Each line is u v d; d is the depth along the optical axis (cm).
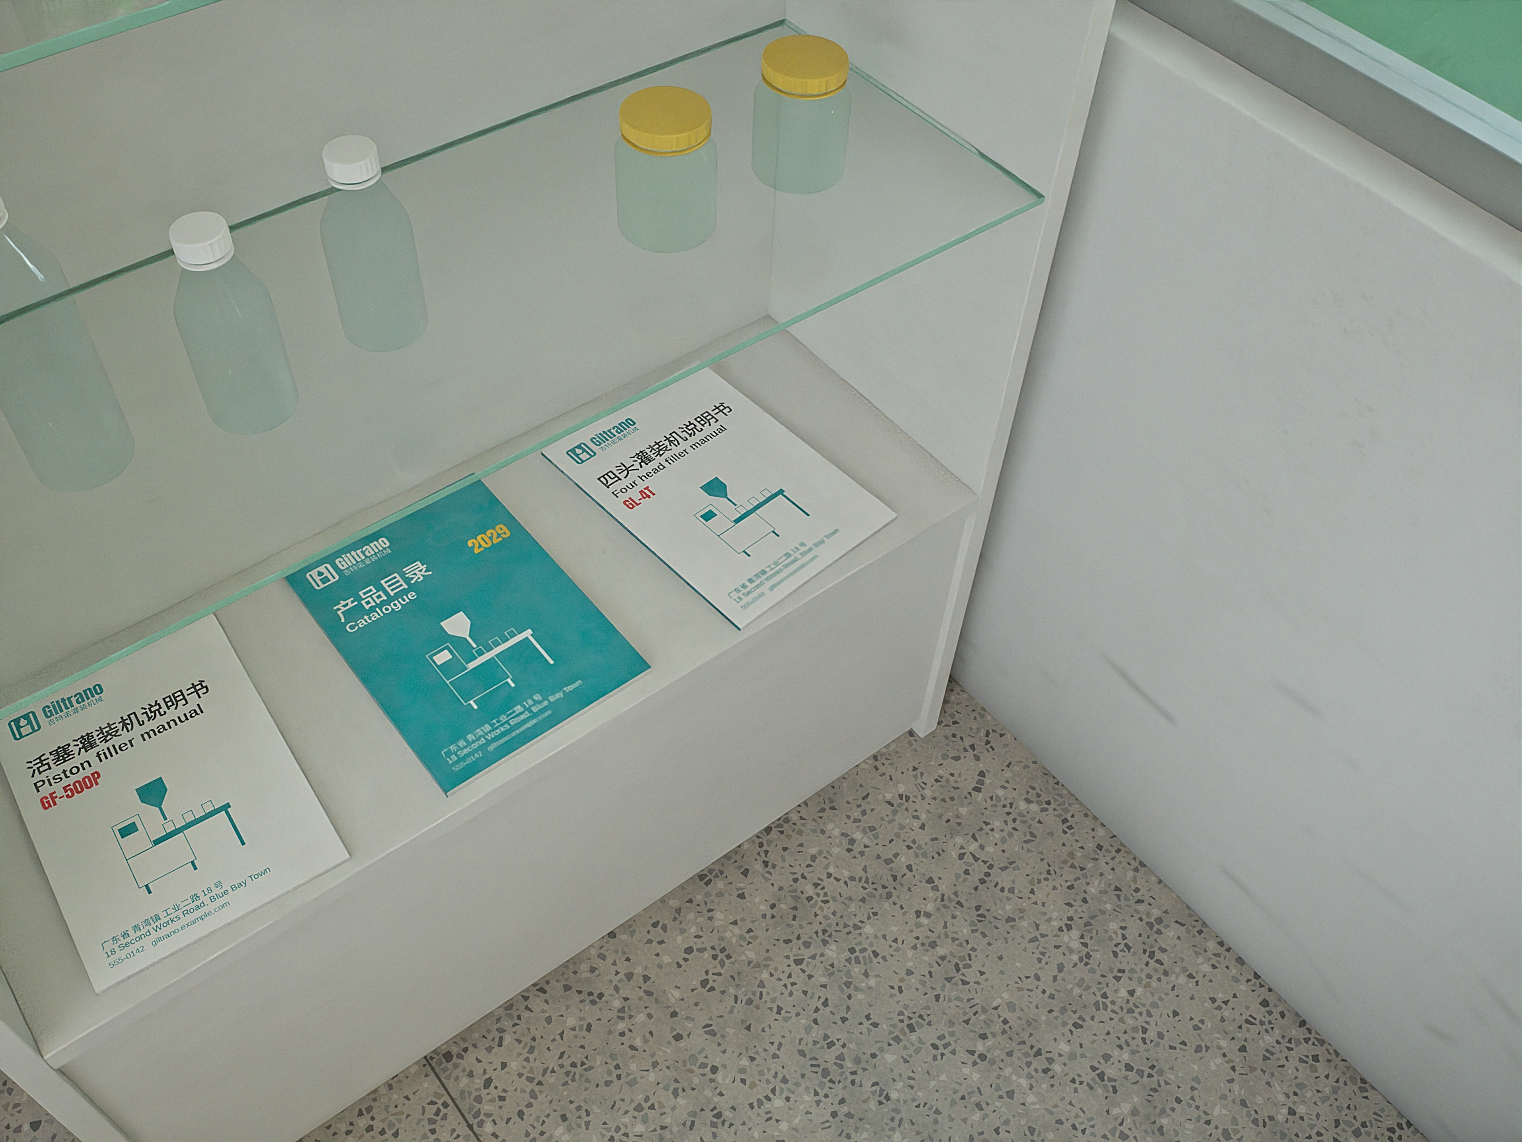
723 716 135.9
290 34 97.5
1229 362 116.3
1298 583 121.9
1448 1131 140.1
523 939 139.8
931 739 173.3
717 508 135.0
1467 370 98.3
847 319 142.5
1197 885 156.5
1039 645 159.6
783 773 154.8
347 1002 124.8
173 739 115.8
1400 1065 141.6
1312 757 130.9
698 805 145.8
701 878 159.9
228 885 107.7
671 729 130.7
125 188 97.0
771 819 164.2
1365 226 99.5
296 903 107.7
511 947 139.2
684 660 124.1
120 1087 109.7
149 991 102.5
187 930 105.1
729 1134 141.6
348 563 128.3
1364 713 122.7
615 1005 149.8
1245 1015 151.9
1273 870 143.9
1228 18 106.2
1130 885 161.6
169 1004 106.6
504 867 127.3
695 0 119.1
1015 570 156.5
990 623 165.9
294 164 104.6
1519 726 109.2
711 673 128.6
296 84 100.3
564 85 116.1
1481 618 107.4
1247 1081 147.2
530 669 121.7
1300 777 133.7
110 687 118.8
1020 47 105.6
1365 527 112.7
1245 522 123.7
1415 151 98.8
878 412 145.4
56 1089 102.4
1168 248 115.8
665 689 122.8
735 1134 141.6
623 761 128.7
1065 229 124.6
